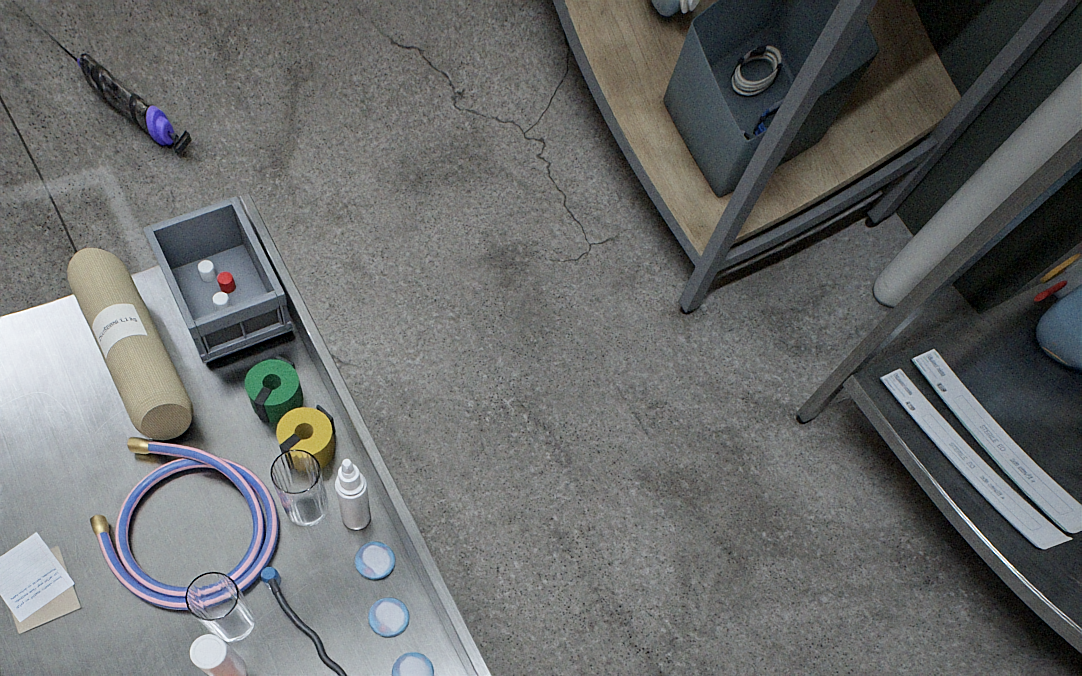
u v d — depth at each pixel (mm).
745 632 1716
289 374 945
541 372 1929
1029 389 1648
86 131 2165
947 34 1931
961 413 1628
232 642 883
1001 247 1888
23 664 878
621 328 1967
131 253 2057
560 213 2082
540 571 1767
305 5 2278
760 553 1773
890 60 1916
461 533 1798
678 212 1849
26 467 956
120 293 931
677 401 1899
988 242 1393
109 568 913
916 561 1762
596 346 1951
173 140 2114
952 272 1436
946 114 1870
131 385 890
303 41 2252
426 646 879
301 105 2199
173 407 902
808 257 2020
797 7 1900
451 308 1992
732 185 1836
